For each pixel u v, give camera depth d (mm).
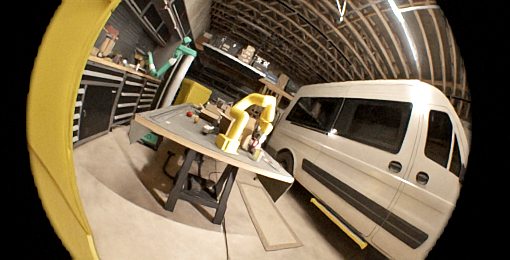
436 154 741
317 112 4199
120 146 1269
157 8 1344
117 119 1416
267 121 1098
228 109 1572
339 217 1280
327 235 1412
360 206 1061
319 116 4252
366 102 1652
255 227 1264
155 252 479
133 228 540
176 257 538
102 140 1067
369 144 1344
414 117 807
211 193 1221
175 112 1189
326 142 2081
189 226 904
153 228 667
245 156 988
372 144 1301
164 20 1746
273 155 3404
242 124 911
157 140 1740
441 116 398
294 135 2957
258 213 1567
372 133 2684
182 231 810
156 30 1740
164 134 692
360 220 969
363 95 1746
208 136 1021
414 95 850
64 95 113
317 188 1835
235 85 6162
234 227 1152
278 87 6060
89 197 417
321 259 881
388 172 941
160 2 1169
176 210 1005
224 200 1147
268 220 1482
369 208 939
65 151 142
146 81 1909
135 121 686
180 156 2079
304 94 3417
